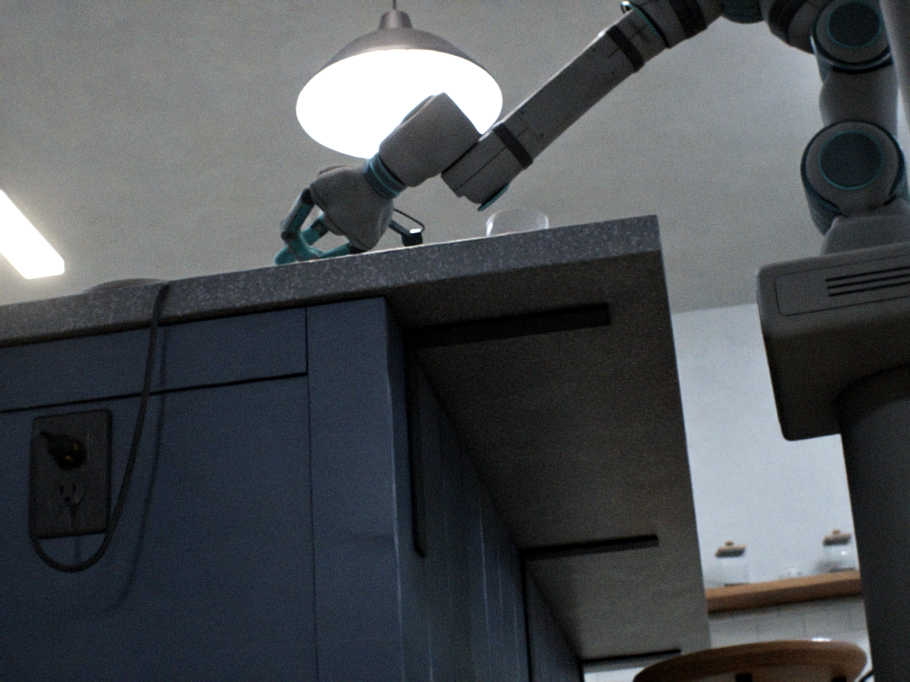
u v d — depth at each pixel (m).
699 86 4.098
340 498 1.424
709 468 5.182
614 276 1.489
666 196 4.644
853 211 1.708
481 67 2.821
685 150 4.402
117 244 4.717
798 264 1.523
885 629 1.530
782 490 5.106
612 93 4.110
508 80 4.028
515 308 1.542
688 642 2.988
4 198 4.362
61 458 1.476
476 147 1.911
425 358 1.642
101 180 4.361
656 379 1.733
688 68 4.016
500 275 1.473
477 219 4.713
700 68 4.018
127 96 3.980
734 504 5.119
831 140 1.736
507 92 4.081
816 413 1.706
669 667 1.992
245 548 1.428
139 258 4.810
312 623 1.389
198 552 1.435
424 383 1.659
